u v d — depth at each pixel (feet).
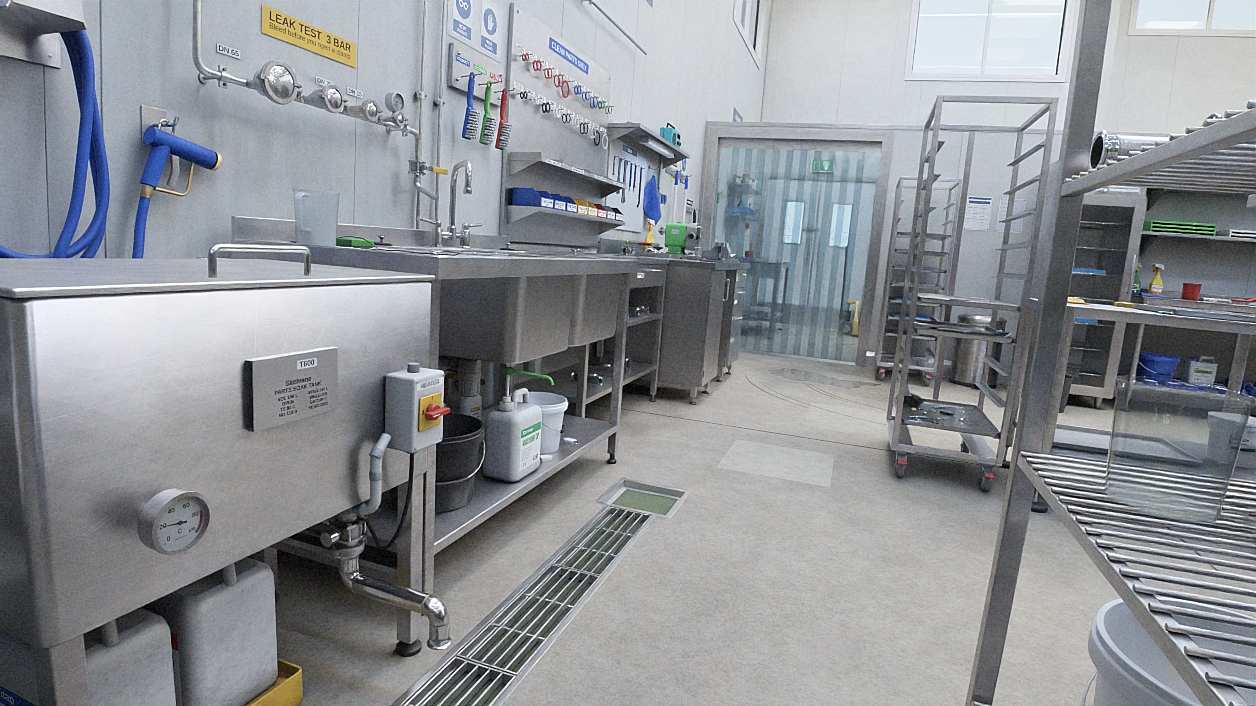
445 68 8.177
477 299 6.432
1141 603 1.559
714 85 21.516
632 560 6.531
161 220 5.032
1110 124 28.339
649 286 12.311
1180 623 2.561
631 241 15.392
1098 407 16.199
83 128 4.093
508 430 6.676
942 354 11.165
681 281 13.189
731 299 15.670
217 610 3.616
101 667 3.017
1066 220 2.687
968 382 18.004
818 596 6.073
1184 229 16.632
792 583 6.290
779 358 20.635
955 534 7.732
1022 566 6.969
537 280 6.592
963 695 4.740
